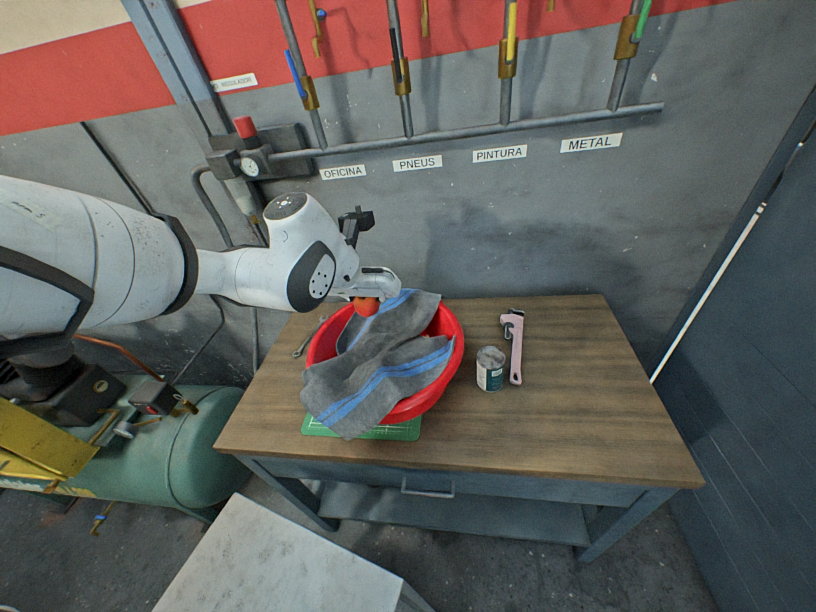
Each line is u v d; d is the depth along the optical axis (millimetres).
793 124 652
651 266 918
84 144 884
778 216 728
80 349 1673
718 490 947
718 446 938
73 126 853
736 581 899
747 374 830
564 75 648
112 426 1054
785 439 739
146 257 245
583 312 911
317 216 457
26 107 834
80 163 926
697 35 585
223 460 1126
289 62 595
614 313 1053
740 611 893
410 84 628
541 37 614
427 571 1153
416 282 1071
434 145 770
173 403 1037
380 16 623
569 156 749
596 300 940
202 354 1553
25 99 820
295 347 981
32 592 1291
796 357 706
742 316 835
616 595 1035
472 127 665
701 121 671
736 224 803
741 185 745
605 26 592
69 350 890
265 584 546
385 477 780
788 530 745
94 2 665
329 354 831
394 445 693
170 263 265
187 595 551
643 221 832
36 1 676
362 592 519
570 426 667
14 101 827
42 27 707
